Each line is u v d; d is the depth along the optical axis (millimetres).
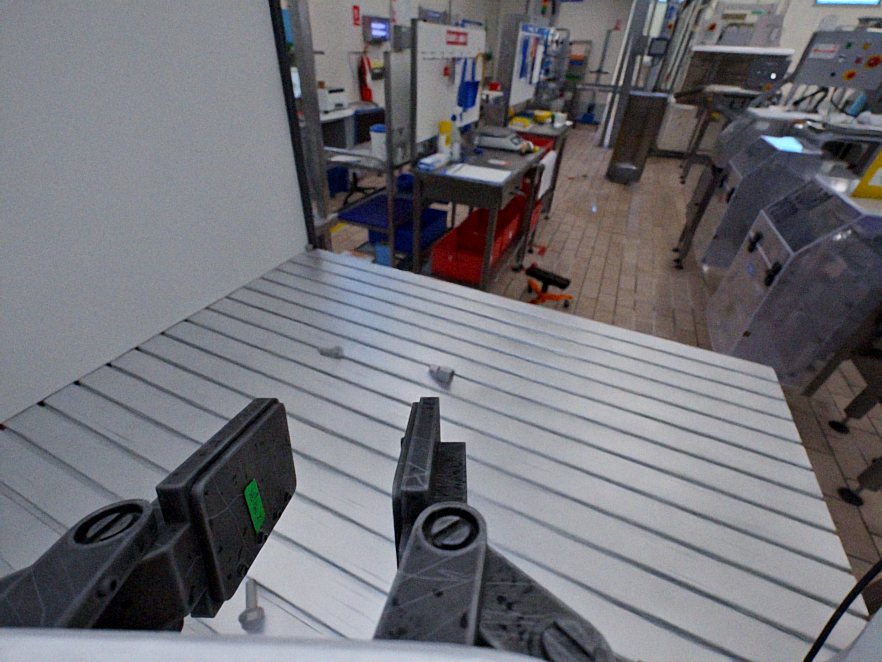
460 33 2010
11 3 533
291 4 1131
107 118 666
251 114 916
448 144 2050
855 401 1801
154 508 77
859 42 2415
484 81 8259
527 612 55
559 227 3852
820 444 1801
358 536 529
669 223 4087
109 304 750
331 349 817
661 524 562
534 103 5730
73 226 665
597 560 518
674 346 908
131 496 559
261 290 1023
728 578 507
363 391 746
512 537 537
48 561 59
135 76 686
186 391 726
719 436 697
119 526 66
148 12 678
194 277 899
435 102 1971
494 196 1871
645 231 3870
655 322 2560
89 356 744
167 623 70
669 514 574
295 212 1136
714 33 5748
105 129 668
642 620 465
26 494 555
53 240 646
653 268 3207
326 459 623
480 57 2336
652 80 6414
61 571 57
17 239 605
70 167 639
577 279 2993
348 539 525
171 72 737
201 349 835
